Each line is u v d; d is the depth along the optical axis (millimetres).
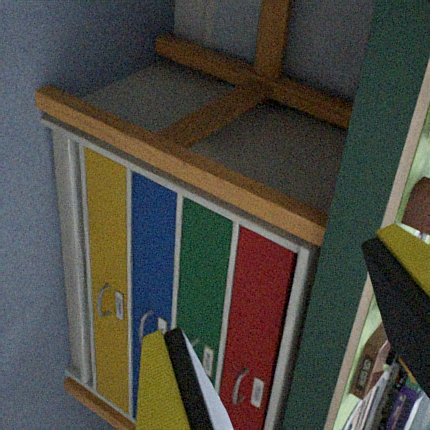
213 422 59
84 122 1441
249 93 1578
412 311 60
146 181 1424
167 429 58
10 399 1919
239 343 1489
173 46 1742
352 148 1037
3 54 1387
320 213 1207
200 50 1721
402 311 64
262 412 1557
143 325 1633
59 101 1465
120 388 1924
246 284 1382
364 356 1289
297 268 1249
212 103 1528
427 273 62
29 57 1447
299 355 1337
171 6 1768
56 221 1753
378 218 1068
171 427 58
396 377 1850
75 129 1516
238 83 1669
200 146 1494
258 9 1642
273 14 1529
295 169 1446
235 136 1537
